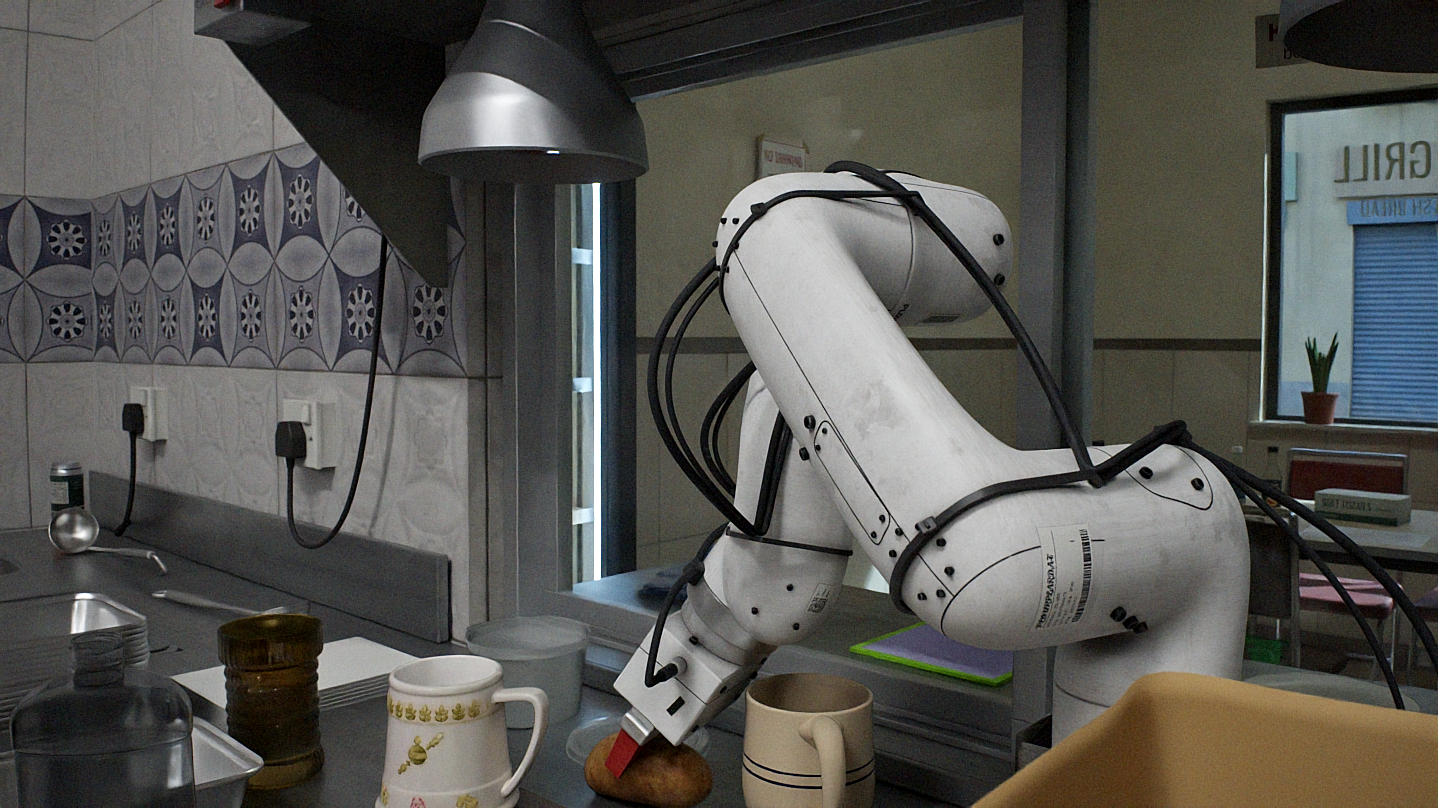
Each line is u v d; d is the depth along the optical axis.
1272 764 0.290
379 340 1.319
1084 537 0.410
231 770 0.766
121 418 1.904
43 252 1.923
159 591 1.428
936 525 0.407
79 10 1.943
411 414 1.278
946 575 0.411
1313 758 0.283
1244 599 0.462
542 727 0.770
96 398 1.990
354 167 1.117
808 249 0.495
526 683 1.083
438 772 0.749
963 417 0.430
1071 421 0.444
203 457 1.671
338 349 1.384
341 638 1.242
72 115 1.948
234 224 1.571
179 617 1.325
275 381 1.502
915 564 0.421
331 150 1.098
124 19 1.857
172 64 1.711
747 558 0.662
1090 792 0.268
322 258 1.403
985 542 0.403
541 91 0.755
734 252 0.531
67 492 1.778
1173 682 0.307
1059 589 0.405
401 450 1.295
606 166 0.903
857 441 0.446
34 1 1.881
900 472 0.427
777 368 0.496
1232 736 0.298
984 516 0.405
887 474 0.432
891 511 0.429
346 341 1.370
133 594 1.439
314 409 1.373
